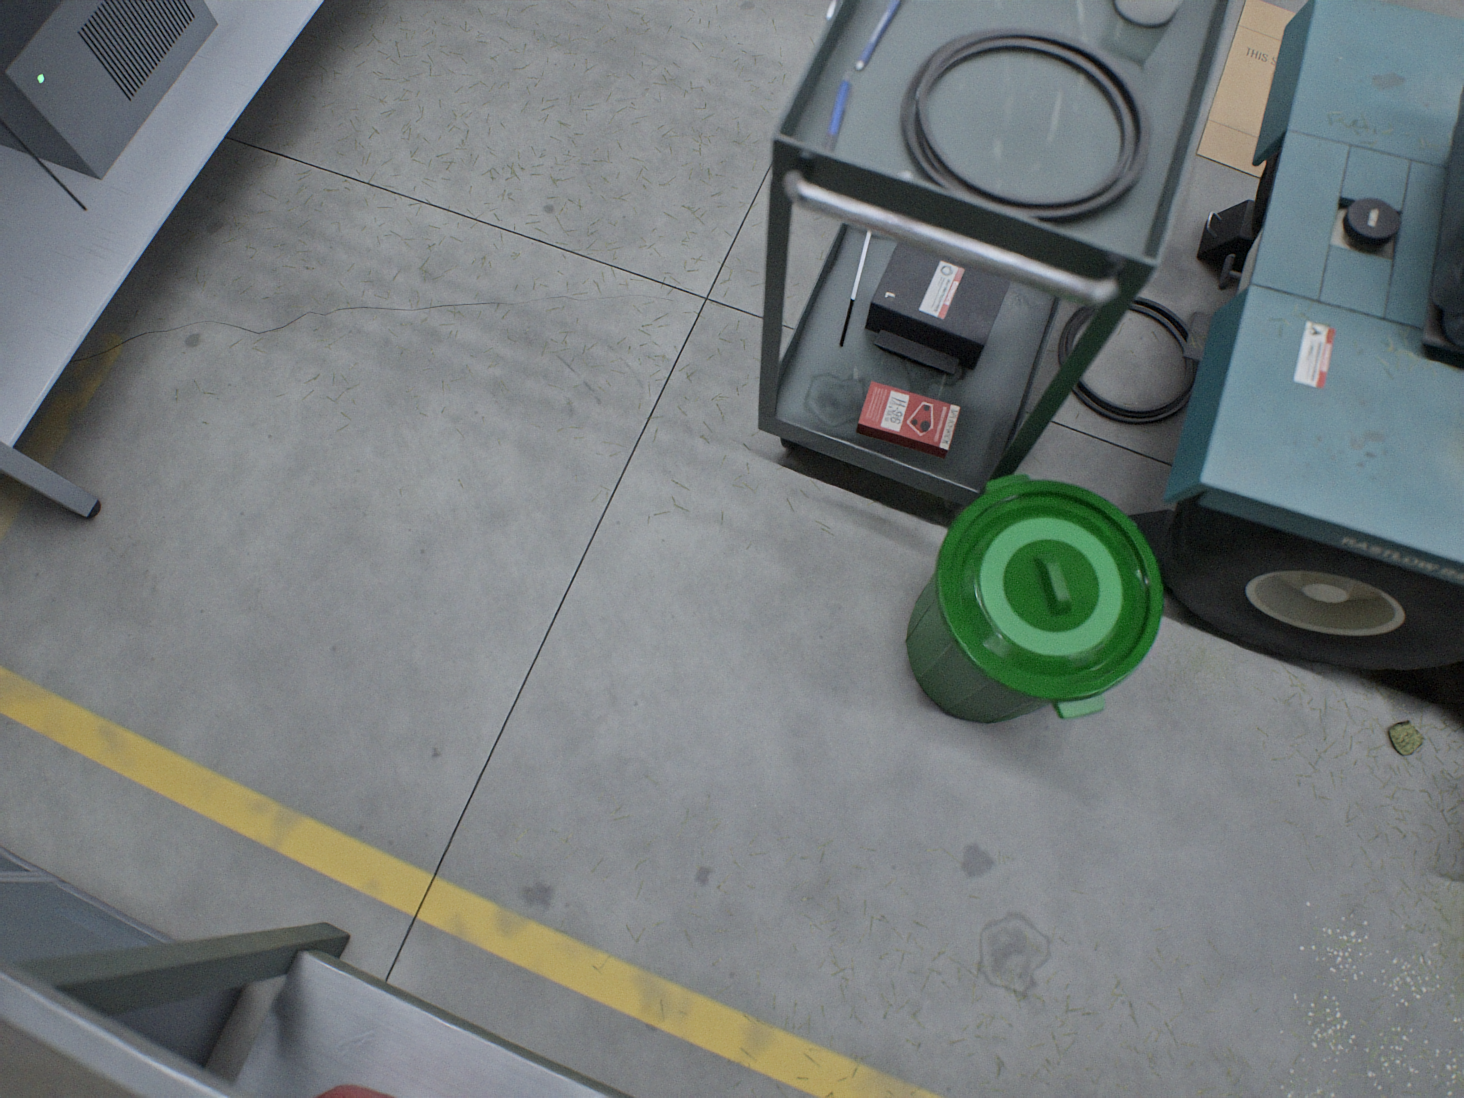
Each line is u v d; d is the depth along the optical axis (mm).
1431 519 1181
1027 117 1085
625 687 1690
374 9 2172
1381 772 1631
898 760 1648
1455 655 1407
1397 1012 1512
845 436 1679
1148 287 1927
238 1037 1518
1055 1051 1505
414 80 2104
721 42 2127
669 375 1880
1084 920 1565
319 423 1849
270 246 1975
